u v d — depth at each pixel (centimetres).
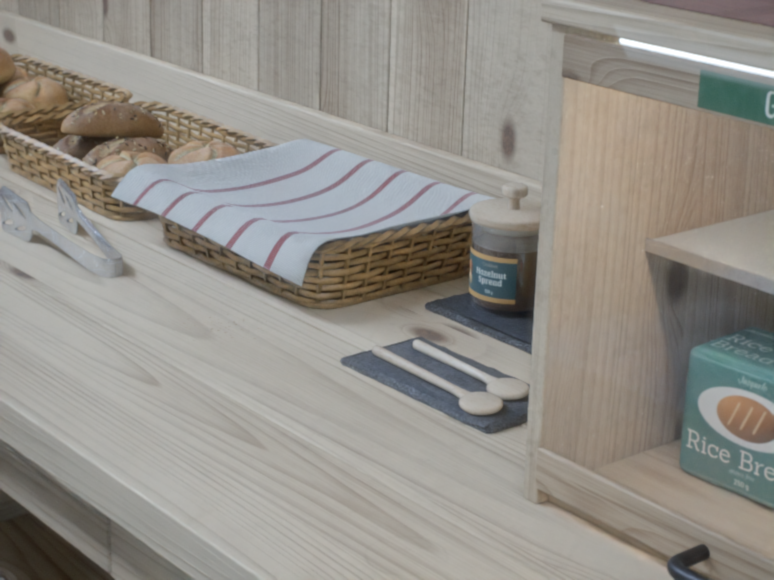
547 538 119.5
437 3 186.3
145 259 177.4
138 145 205.9
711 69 102.8
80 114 205.1
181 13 228.1
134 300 165.0
